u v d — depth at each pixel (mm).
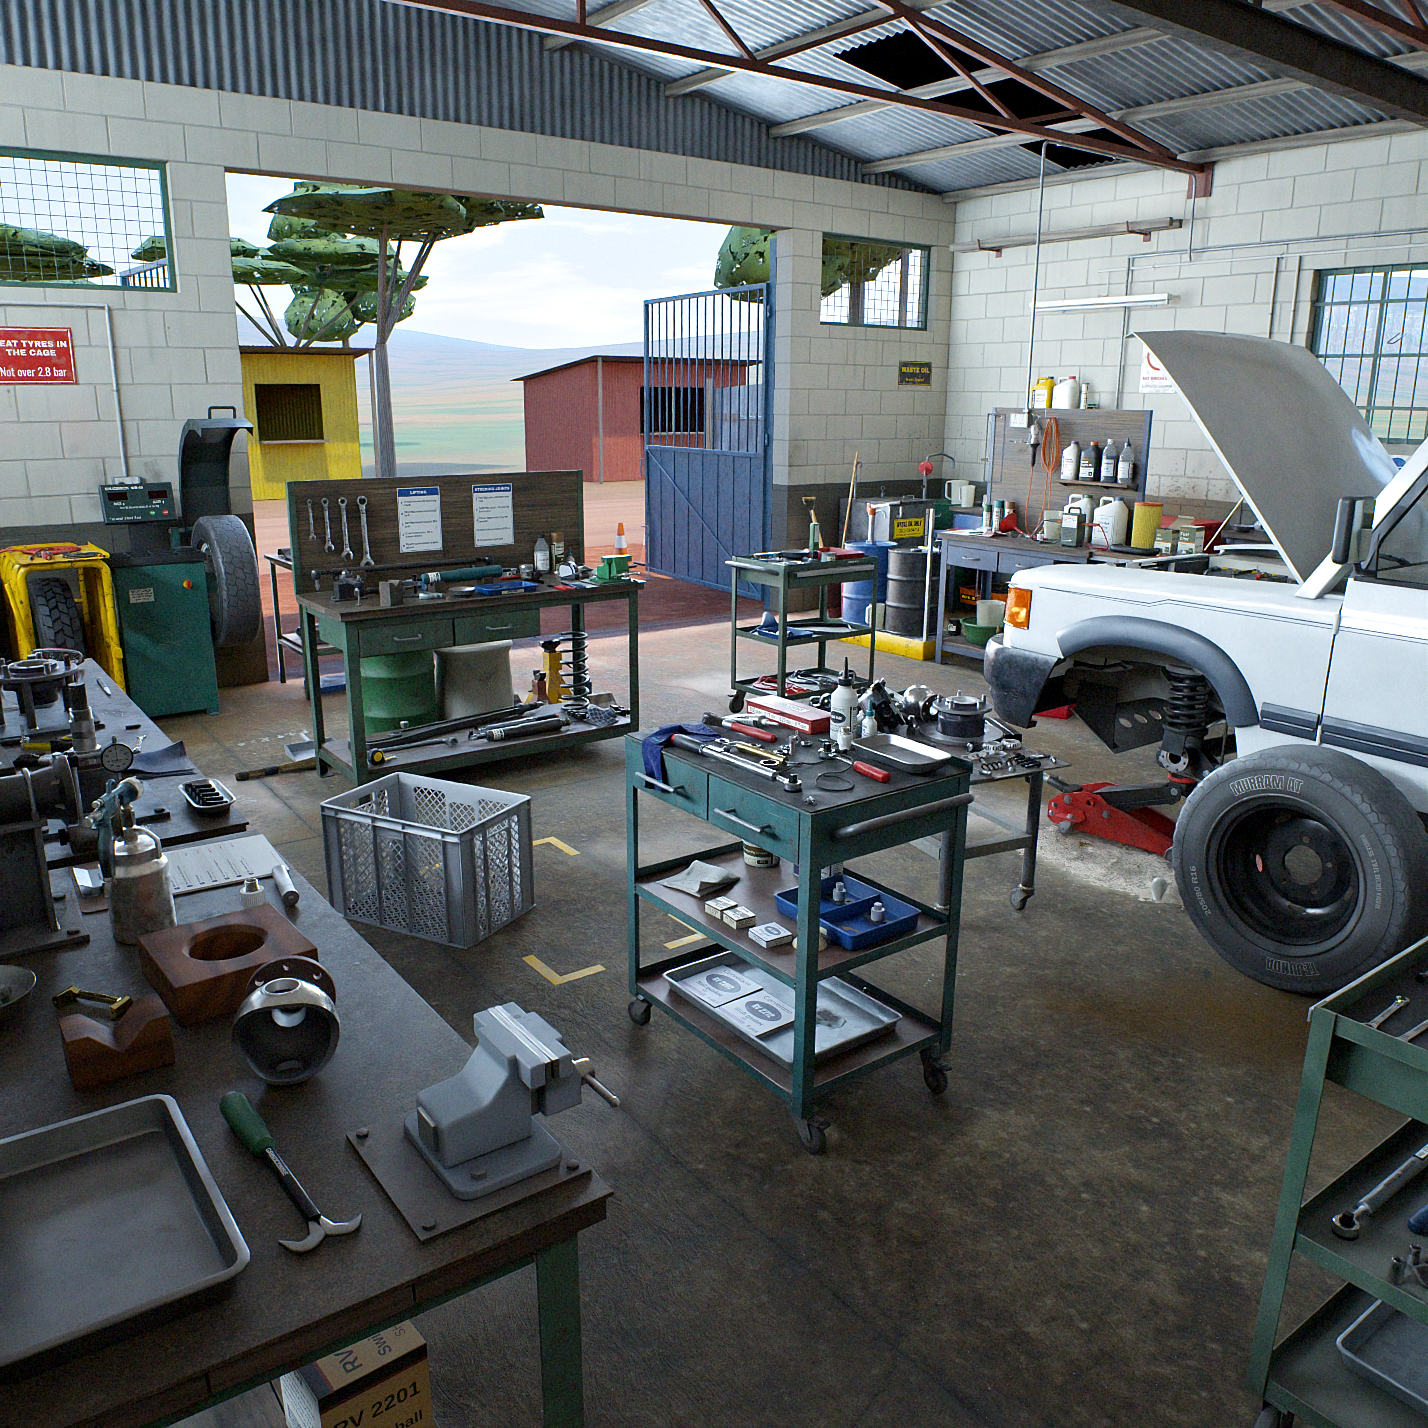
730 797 2700
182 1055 1497
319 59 6688
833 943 2785
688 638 8619
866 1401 2029
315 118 6673
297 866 4376
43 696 2978
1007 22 6349
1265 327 7821
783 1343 2159
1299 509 3994
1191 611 3880
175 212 6356
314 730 5371
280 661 7162
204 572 6306
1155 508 6713
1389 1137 2009
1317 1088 1709
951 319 10016
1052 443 7352
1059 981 3538
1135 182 8418
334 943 1816
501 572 5409
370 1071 1468
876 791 2606
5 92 5763
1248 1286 2293
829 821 2515
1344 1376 1889
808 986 2587
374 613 4830
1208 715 4388
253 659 7165
